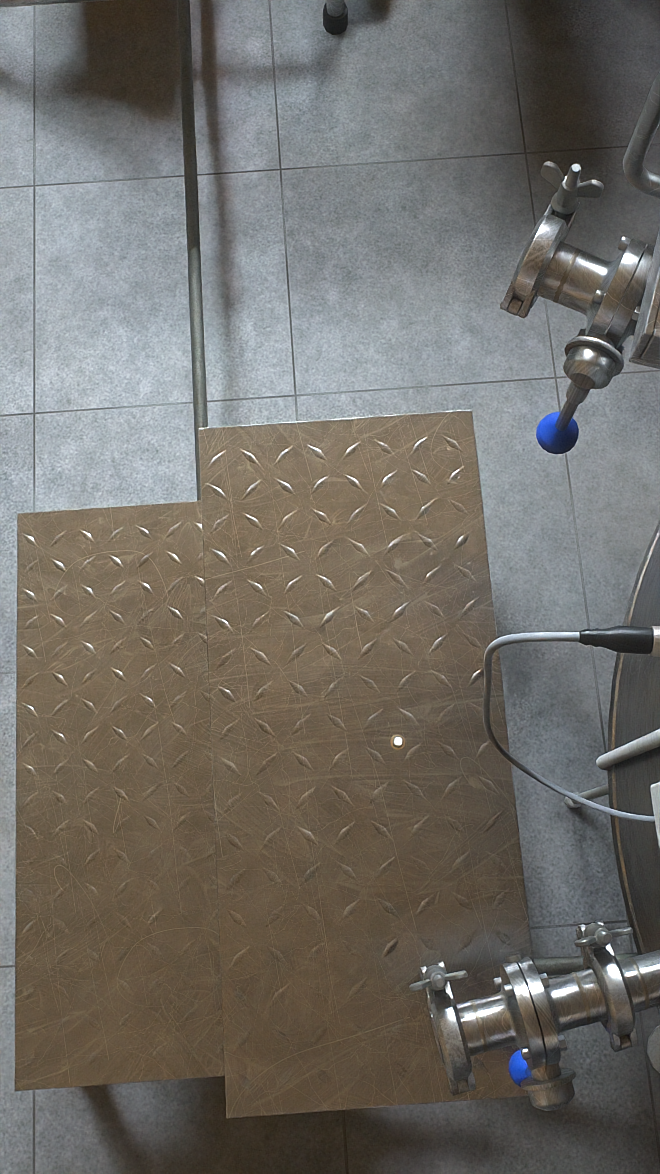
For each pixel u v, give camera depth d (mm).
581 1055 1409
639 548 1584
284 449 1148
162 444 1632
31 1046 1210
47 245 1720
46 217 1733
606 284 719
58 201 1740
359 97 1786
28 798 1279
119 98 1789
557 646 1548
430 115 1776
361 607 1104
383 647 1093
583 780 1499
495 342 1671
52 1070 1203
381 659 1090
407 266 1705
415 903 1029
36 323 1685
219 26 1824
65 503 1609
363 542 1121
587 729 1517
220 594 1108
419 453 1146
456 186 1741
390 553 1118
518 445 1627
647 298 454
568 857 1473
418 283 1698
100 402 1650
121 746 1294
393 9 1830
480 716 1074
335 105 1782
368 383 1655
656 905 907
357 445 1148
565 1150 1381
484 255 1709
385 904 1028
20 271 1709
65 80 1799
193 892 1251
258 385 1655
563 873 1468
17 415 1646
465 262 1706
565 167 1749
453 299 1690
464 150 1758
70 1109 1398
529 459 1621
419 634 1096
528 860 1473
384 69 1799
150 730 1297
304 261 1709
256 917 1027
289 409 1645
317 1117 1393
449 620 1099
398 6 1831
